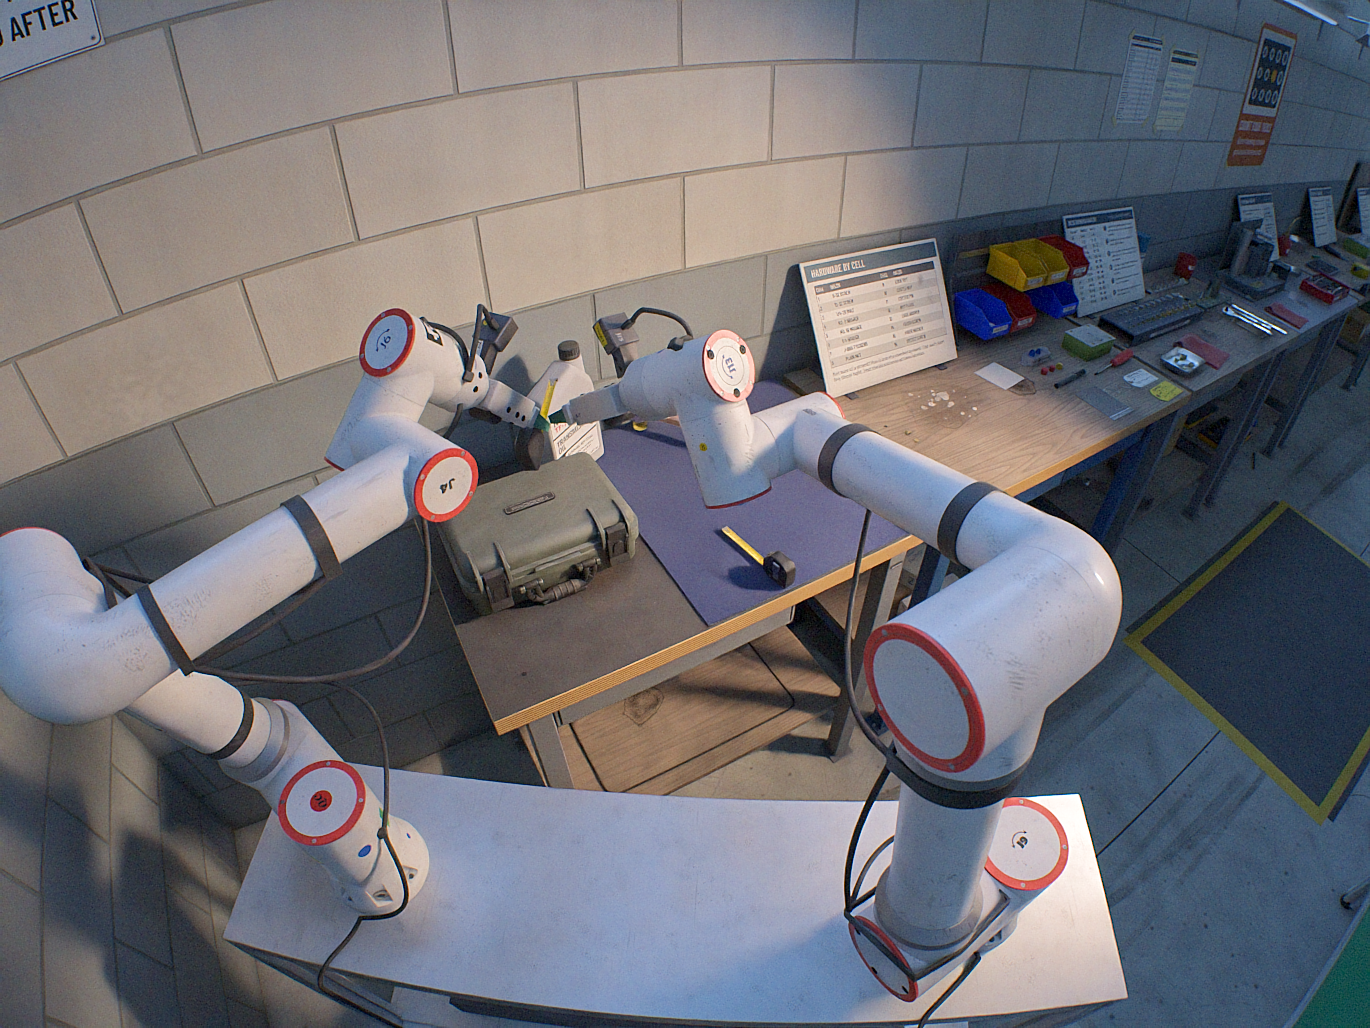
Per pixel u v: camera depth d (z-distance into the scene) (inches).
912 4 49.64
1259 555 95.57
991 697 16.41
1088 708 77.72
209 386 41.50
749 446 30.55
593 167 46.63
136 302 35.93
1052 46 58.91
